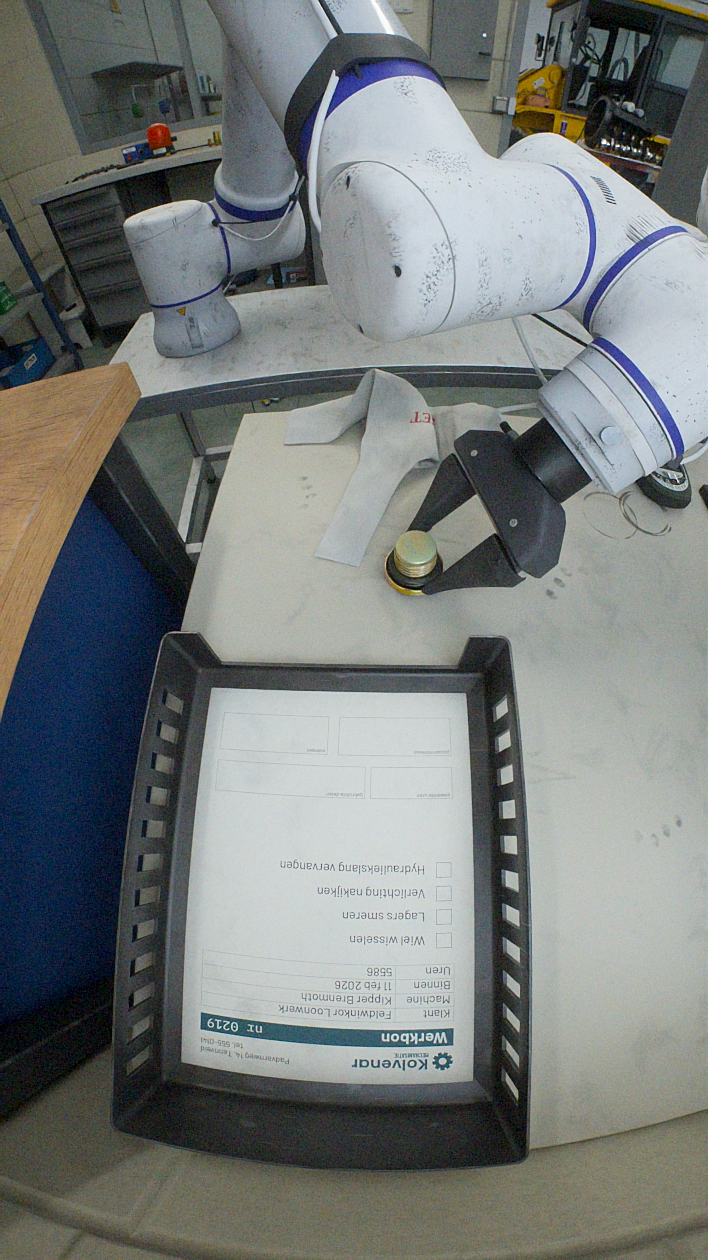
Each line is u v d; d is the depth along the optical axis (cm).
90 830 35.6
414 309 17.6
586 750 31.6
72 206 131.1
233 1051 21.1
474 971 23.9
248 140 41.3
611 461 23.3
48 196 122.9
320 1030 22.1
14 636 21.9
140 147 134.3
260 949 24.7
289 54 12.5
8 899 23.5
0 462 25.7
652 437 21.7
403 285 16.4
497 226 15.5
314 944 25.0
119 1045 17.1
